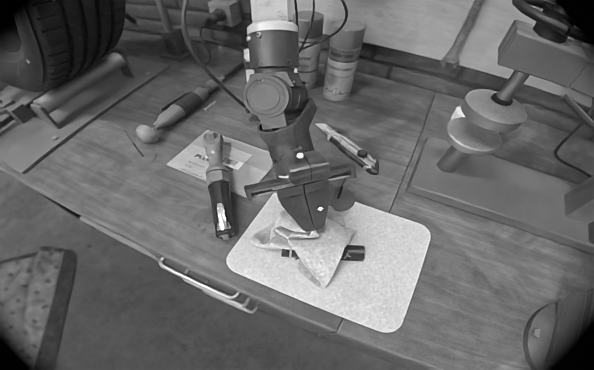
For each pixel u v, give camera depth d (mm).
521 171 528
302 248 413
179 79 744
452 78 694
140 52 840
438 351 364
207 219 487
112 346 1079
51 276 1229
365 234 471
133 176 543
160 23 912
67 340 1077
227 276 429
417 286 422
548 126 660
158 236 467
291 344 1113
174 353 1077
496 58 585
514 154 595
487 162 540
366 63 757
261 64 324
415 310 400
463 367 349
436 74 704
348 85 654
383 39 662
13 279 1220
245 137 611
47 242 1356
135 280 1259
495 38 550
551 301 400
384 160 576
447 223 489
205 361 1064
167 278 1271
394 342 373
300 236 421
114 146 591
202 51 837
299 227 431
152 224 480
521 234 475
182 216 491
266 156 572
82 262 1300
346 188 532
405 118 657
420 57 679
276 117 343
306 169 297
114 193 518
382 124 643
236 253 447
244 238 463
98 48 525
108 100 675
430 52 641
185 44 806
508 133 637
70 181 533
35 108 555
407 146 602
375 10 609
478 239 470
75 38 434
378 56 724
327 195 401
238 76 753
